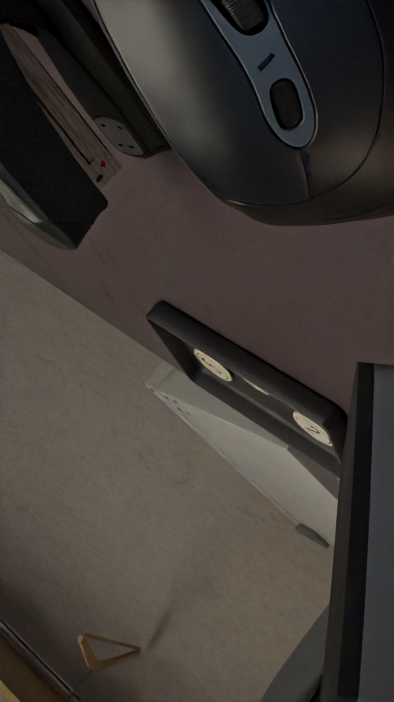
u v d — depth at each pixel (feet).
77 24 0.906
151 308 2.034
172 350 2.016
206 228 1.271
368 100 0.518
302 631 6.833
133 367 8.610
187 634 7.115
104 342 8.871
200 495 7.715
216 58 0.482
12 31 0.889
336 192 0.568
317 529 4.651
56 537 7.947
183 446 8.009
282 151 0.523
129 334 2.575
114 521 7.848
